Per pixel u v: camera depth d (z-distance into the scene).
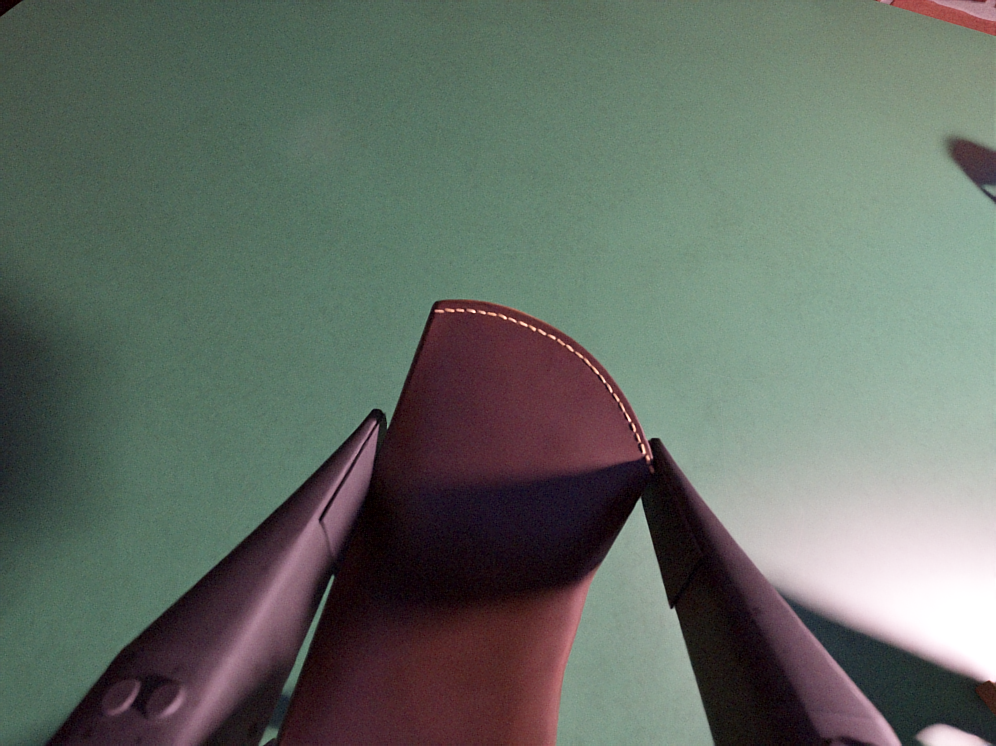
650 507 0.122
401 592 0.112
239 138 0.340
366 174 0.338
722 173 0.371
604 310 0.310
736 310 0.320
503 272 0.315
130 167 0.321
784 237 0.350
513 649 0.110
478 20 0.420
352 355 0.281
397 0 0.421
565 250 0.327
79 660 0.211
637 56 0.420
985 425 0.302
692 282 0.326
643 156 0.371
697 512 0.102
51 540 0.229
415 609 0.111
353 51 0.388
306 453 0.256
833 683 0.069
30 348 0.265
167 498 0.241
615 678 0.227
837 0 0.487
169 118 0.342
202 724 0.058
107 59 0.360
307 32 0.393
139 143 0.330
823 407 0.296
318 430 0.262
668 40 0.434
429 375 0.122
